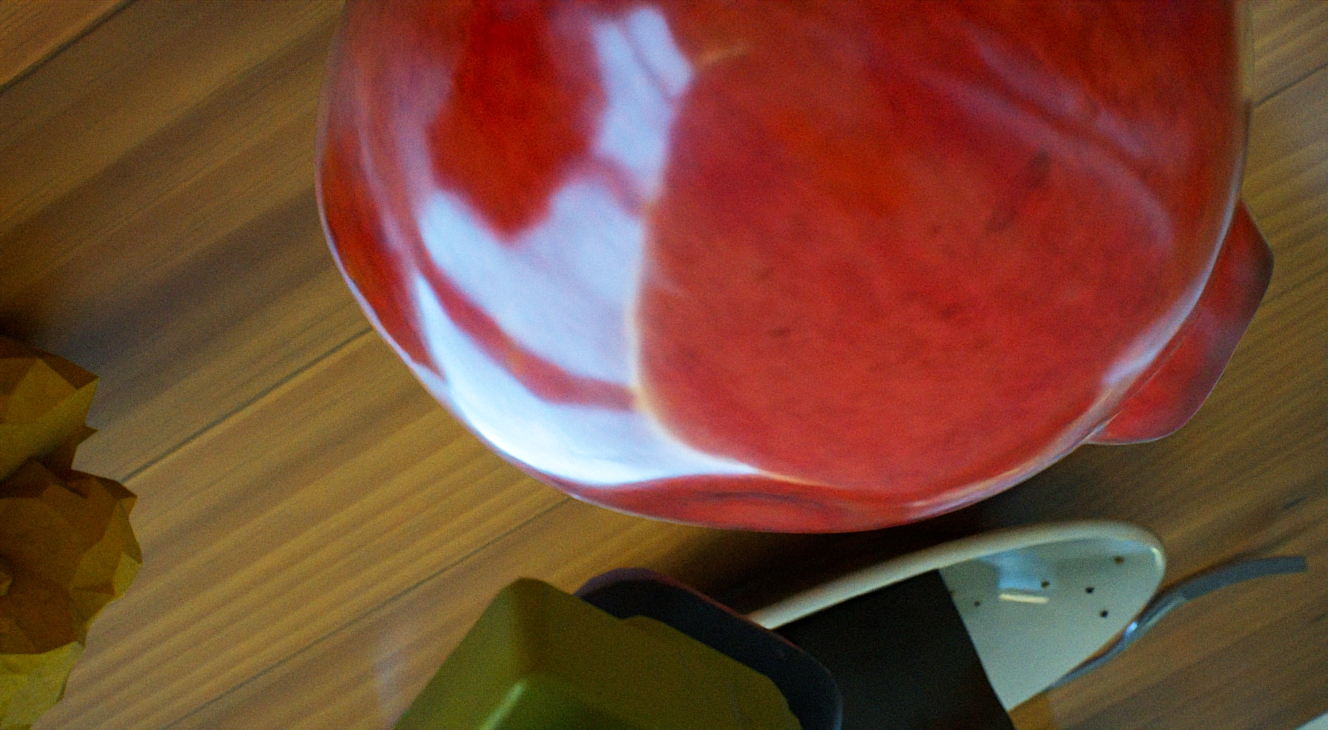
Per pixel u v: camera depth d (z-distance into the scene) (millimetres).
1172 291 225
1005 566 567
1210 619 731
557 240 213
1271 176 444
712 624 110
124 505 331
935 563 498
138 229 315
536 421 226
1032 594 585
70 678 438
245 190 317
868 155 205
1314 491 649
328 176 238
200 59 288
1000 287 212
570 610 102
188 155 305
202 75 291
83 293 324
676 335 213
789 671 111
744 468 223
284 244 333
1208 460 585
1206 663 783
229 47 288
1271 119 421
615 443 224
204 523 402
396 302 232
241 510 403
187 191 312
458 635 494
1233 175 230
